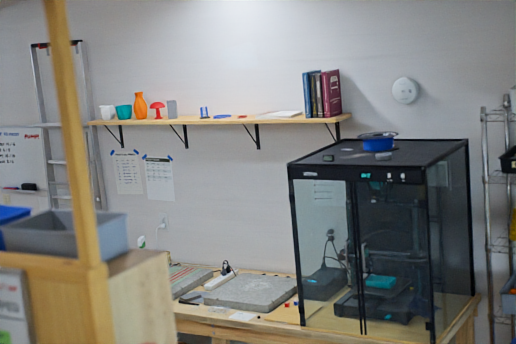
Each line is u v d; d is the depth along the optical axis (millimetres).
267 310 3991
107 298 2011
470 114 3842
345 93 4158
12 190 5565
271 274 4575
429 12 3838
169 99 4760
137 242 5140
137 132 4943
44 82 5263
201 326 4104
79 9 4973
